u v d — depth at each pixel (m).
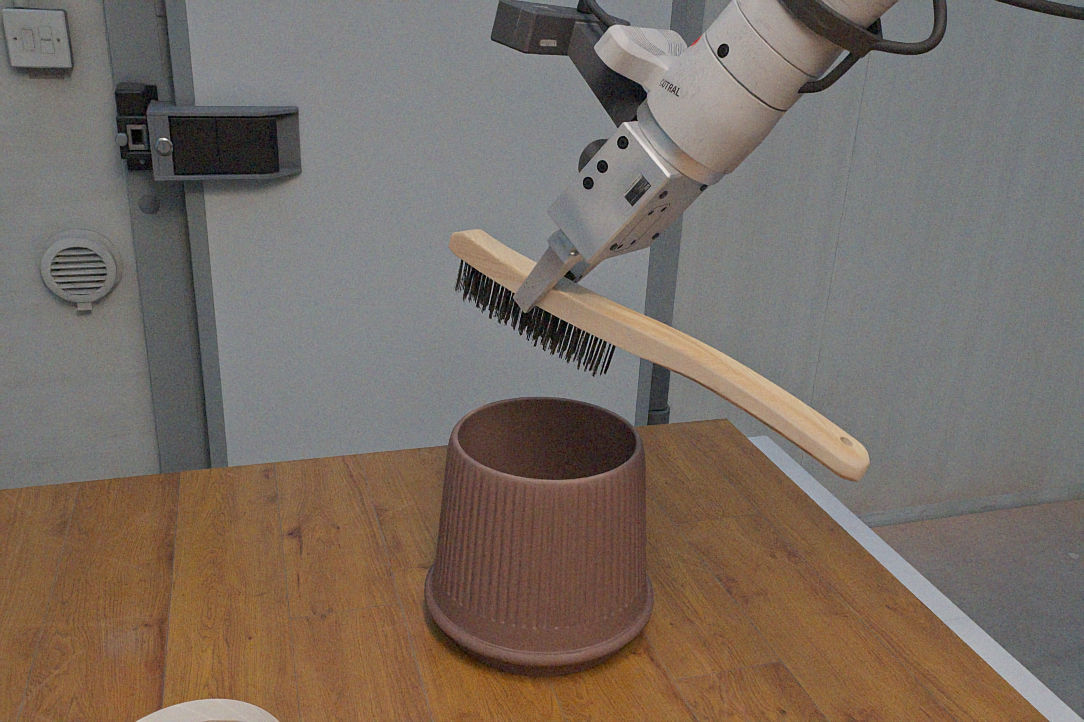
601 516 0.755
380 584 0.903
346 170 1.689
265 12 1.560
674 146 0.609
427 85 1.676
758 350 2.264
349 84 1.638
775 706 0.779
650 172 0.612
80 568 0.909
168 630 0.833
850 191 2.176
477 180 1.765
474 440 0.856
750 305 2.210
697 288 2.152
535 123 1.758
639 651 0.832
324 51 1.607
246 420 1.805
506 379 1.934
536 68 1.721
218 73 1.573
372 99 1.658
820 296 2.258
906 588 0.935
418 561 0.939
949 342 2.425
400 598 0.885
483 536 0.764
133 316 1.815
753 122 0.594
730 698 0.785
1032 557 2.489
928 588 0.942
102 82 1.657
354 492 1.052
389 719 0.747
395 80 1.657
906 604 0.912
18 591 0.875
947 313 2.388
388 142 1.692
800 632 0.866
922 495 2.594
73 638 0.820
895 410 2.456
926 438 2.522
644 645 0.840
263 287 1.722
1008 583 2.379
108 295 1.788
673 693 0.787
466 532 0.775
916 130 2.168
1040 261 2.413
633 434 0.820
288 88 1.612
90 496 1.024
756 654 0.836
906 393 2.446
